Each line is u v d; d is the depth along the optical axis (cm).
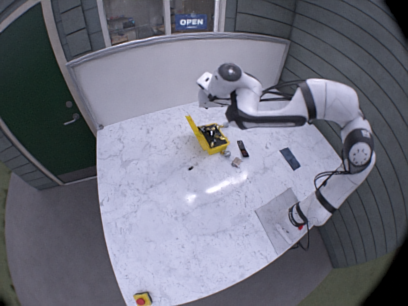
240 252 59.4
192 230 68.7
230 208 75.3
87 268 105.5
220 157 96.5
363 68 48.6
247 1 80.7
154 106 121.4
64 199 157.9
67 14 52.9
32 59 60.4
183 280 51.6
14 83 61.5
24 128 91.6
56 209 146.7
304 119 31.3
